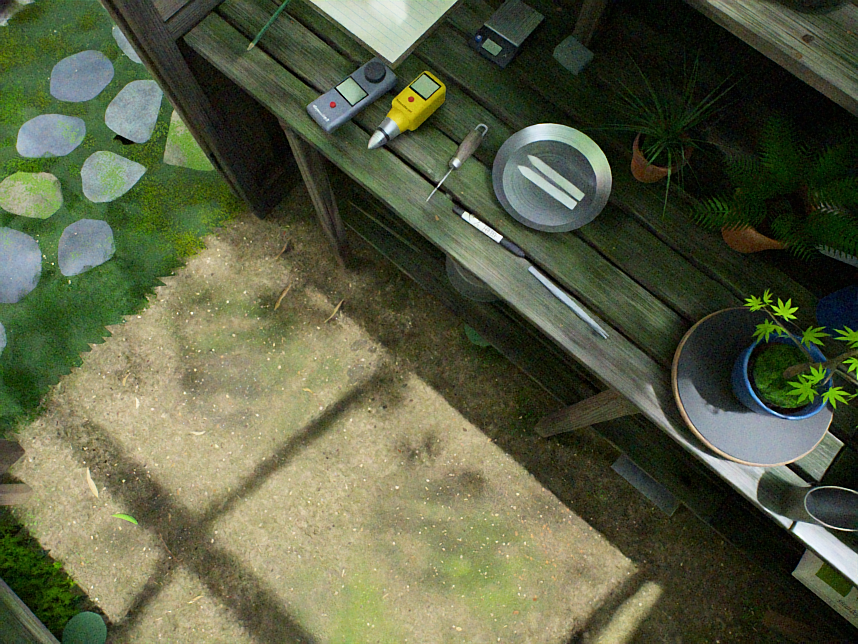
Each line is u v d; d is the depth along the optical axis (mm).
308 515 1599
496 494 1616
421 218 977
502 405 1677
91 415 1659
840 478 877
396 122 976
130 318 1733
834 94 547
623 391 907
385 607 1541
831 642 1291
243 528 1589
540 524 1597
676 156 927
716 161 1012
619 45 1102
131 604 1538
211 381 1687
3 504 1510
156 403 1669
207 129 1336
